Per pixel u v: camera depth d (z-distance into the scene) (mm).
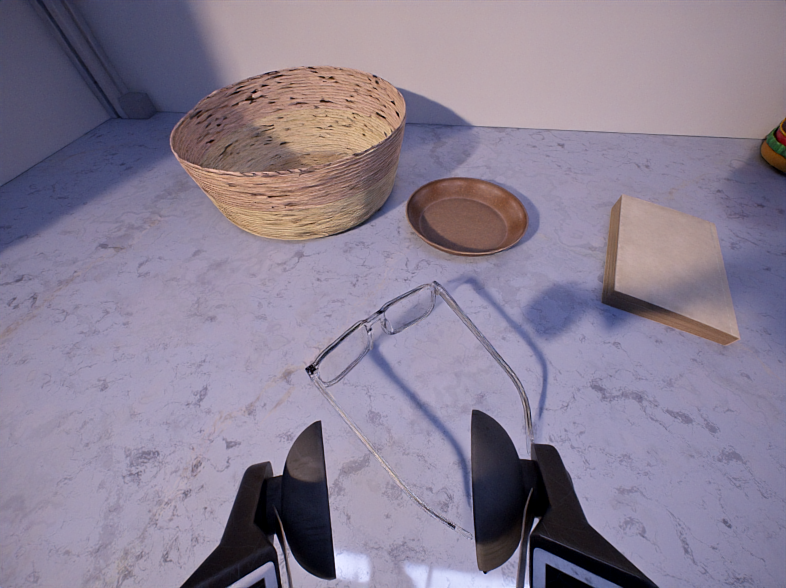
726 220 384
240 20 479
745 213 392
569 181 442
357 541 194
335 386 257
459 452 225
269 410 246
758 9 396
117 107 579
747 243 358
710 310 280
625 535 194
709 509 202
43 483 216
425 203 401
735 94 469
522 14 430
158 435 235
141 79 571
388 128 429
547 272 334
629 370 263
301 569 186
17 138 467
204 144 399
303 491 76
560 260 345
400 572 185
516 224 365
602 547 54
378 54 490
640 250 323
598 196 419
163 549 193
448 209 398
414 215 381
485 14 435
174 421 242
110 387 260
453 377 261
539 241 365
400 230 380
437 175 457
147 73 561
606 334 285
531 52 462
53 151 513
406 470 218
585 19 425
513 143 515
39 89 487
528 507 75
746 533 194
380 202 381
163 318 303
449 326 293
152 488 214
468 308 305
